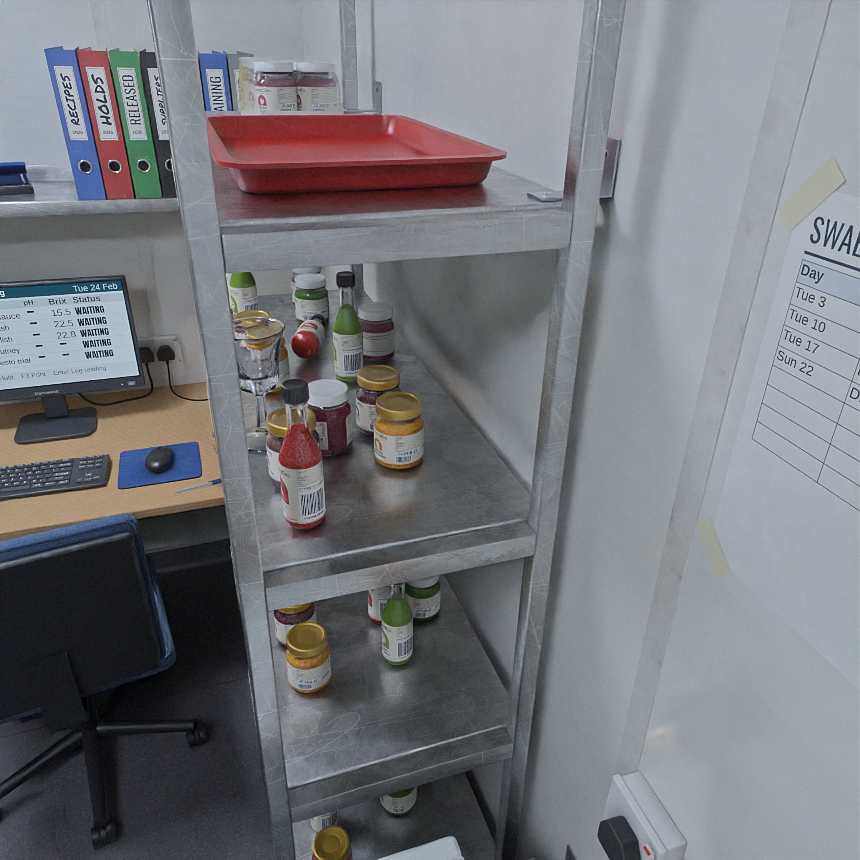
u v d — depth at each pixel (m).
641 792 0.753
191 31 0.477
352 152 0.874
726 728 0.624
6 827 1.786
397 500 0.844
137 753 1.963
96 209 1.758
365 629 1.140
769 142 0.488
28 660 1.432
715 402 0.574
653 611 0.703
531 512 0.803
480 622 1.220
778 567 0.536
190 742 1.955
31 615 1.380
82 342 1.950
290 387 0.717
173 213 2.068
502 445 1.014
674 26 0.563
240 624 2.387
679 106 0.569
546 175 0.786
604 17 0.558
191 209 0.527
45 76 1.830
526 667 0.903
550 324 0.697
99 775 1.801
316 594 0.736
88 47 1.777
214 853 1.732
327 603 1.191
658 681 0.715
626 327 0.680
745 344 0.536
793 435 0.504
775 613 0.547
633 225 0.647
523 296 0.882
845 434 0.463
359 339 1.096
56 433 1.987
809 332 0.478
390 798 1.217
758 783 0.596
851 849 0.513
